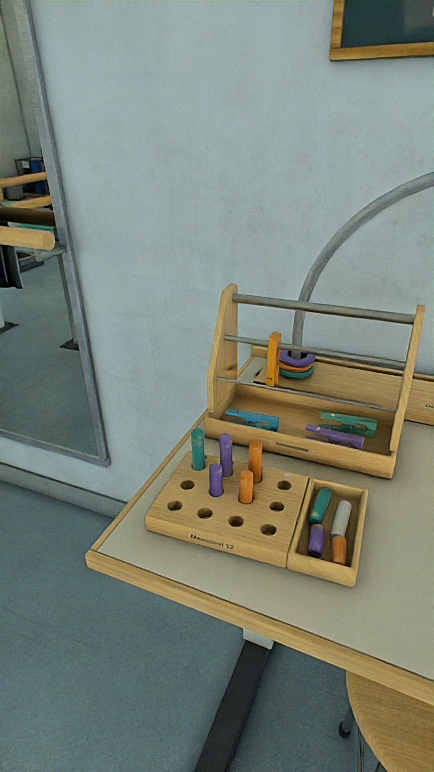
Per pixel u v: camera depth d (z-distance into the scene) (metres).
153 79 0.975
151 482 0.773
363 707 0.760
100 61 1.000
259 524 0.652
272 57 0.875
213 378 0.826
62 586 1.501
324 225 0.975
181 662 1.296
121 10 0.939
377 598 0.591
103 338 1.360
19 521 1.734
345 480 0.770
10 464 1.860
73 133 1.099
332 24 0.805
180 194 1.066
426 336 1.000
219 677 1.262
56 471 1.762
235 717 1.143
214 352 0.823
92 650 1.329
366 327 1.041
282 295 1.083
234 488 0.713
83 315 1.339
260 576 0.619
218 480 0.686
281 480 0.727
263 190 0.990
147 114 1.012
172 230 1.115
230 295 0.831
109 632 1.371
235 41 0.887
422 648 0.539
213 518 0.663
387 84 0.827
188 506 0.683
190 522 0.657
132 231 1.158
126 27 0.950
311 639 0.548
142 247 1.168
